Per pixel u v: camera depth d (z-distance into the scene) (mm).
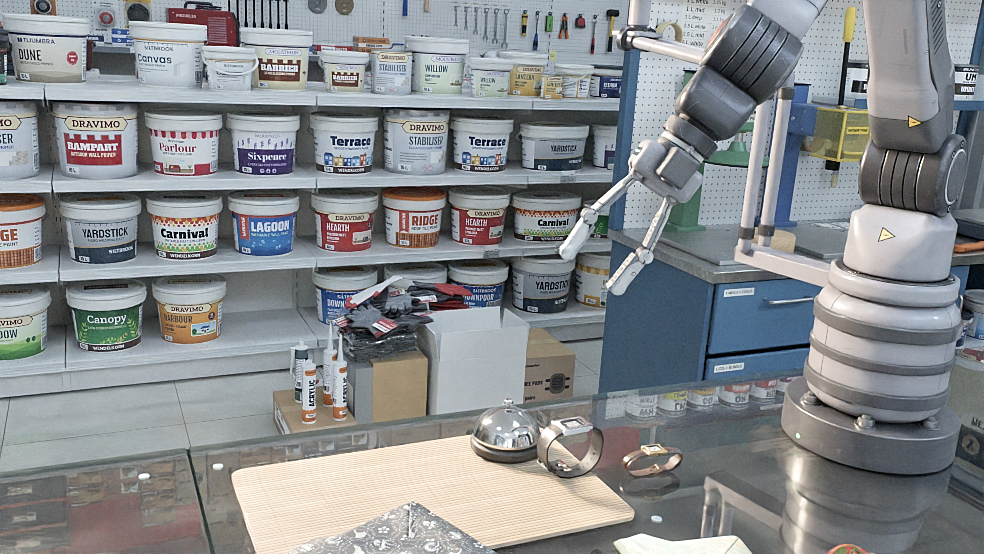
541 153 4316
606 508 944
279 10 5734
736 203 3308
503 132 4161
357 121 3863
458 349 3340
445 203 4573
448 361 3339
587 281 4637
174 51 3609
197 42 3671
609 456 1091
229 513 922
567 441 1124
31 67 3444
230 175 3782
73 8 5295
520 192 4531
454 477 990
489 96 4089
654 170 710
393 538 844
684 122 704
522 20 6400
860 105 3150
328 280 4066
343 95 3826
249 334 3999
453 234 4345
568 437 1136
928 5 894
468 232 4272
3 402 3526
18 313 3502
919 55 929
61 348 3720
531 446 1034
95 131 3471
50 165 3763
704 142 703
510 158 4653
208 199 3783
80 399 3586
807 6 708
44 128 3762
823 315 1103
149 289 4101
